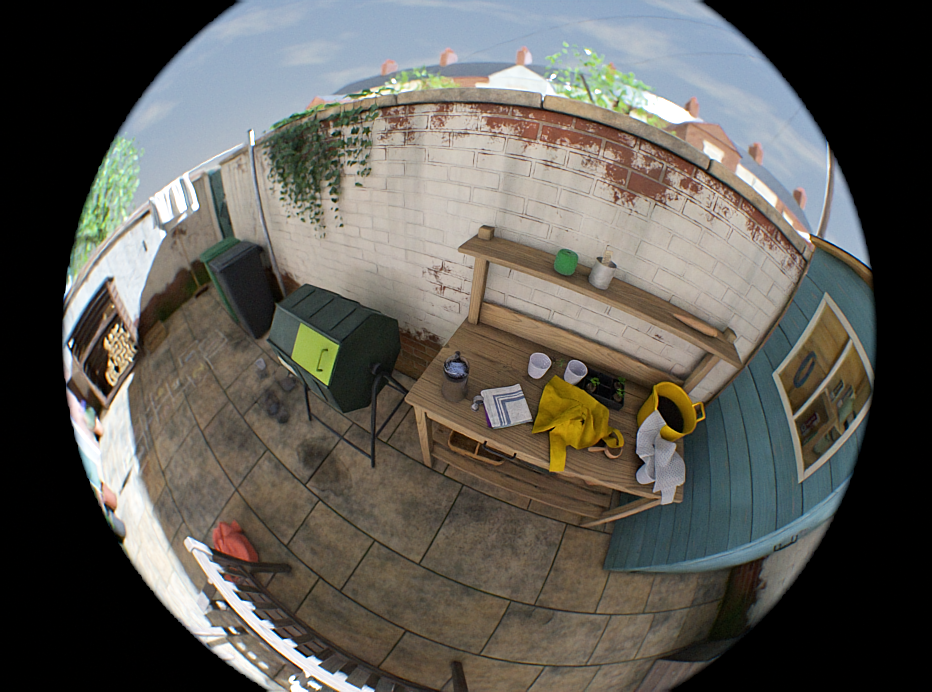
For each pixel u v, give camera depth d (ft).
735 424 2.117
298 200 4.270
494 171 2.733
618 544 3.396
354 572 3.063
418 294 4.638
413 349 5.833
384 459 4.991
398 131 2.765
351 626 2.084
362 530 3.780
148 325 5.412
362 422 5.555
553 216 2.795
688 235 2.078
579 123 1.931
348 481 4.474
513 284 3.670
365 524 3.875
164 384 4.466
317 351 3.106
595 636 1.992
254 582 1.338
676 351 3.004
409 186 3.307
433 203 3.356
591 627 2.216
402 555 3.548
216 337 6.599
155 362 4.859
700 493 2.195
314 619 1.932
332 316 3.376
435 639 2.200
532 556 3.688
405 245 4.050
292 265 6.117
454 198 3.179
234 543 2.293
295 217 4.794
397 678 0.827
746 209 1.405
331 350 3.043
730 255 1.857
